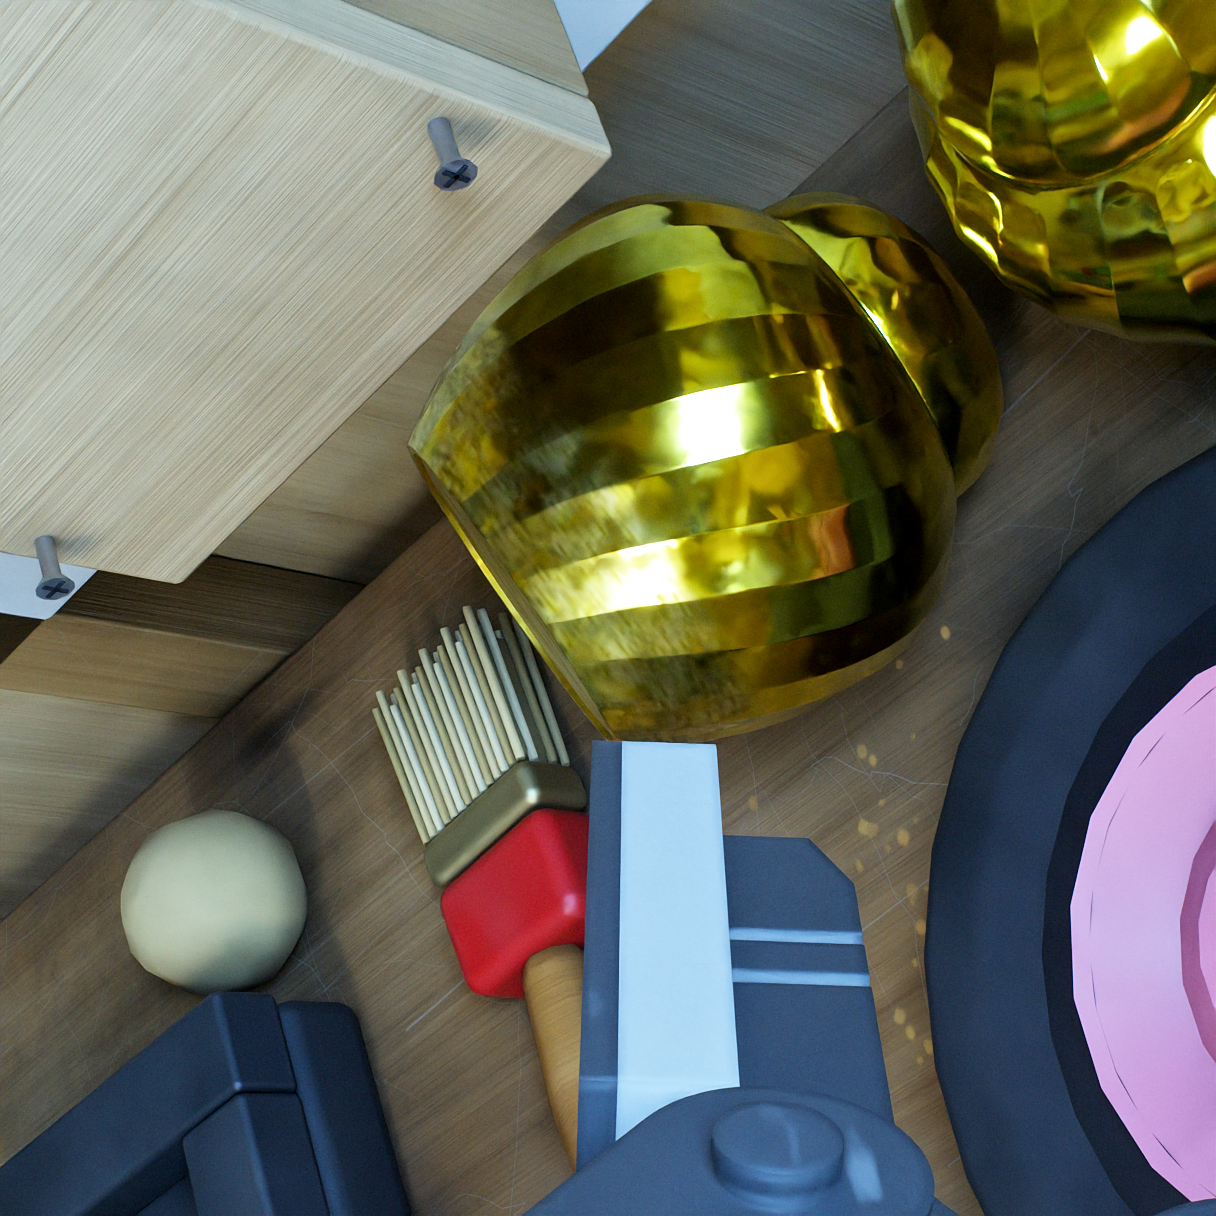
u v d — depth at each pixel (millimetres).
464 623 810
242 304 503
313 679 899
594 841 128
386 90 464
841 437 621
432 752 812
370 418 881
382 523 939
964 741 642
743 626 630
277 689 912
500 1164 800
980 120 556
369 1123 828
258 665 918
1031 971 623
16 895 1098
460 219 501
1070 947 607
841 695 730
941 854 642
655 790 134
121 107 448
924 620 683
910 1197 99
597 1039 111
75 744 1006
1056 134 547
